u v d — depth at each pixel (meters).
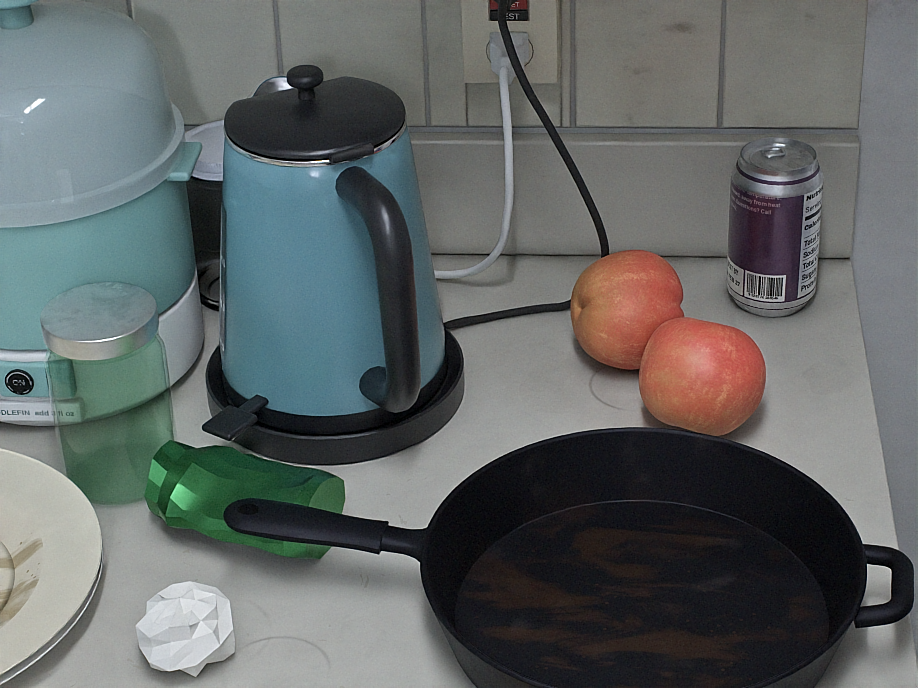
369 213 1.232
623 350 1.395
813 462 1.335
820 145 1.509
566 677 1.156
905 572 1.158
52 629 1.169
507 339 1.478
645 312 1.386
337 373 1.328
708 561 1.241
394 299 1.243
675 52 1.501
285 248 1.292
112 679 1.177
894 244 1.576
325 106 1.302
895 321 1.613
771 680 1.082
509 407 1.402
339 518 1.214
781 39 1.489
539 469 1.279
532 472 1.277
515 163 1.537
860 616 1.132
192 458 1.288
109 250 1.333
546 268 1.563
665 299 1.395
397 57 1.521
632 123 1.535
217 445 1.307
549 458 1.280
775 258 1.457
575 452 1.285
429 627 1.207
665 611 1.203
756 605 1.204
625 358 1.402
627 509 1.289
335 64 1.529
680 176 1.532
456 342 1.434
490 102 1.535
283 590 1.241
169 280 1.386
